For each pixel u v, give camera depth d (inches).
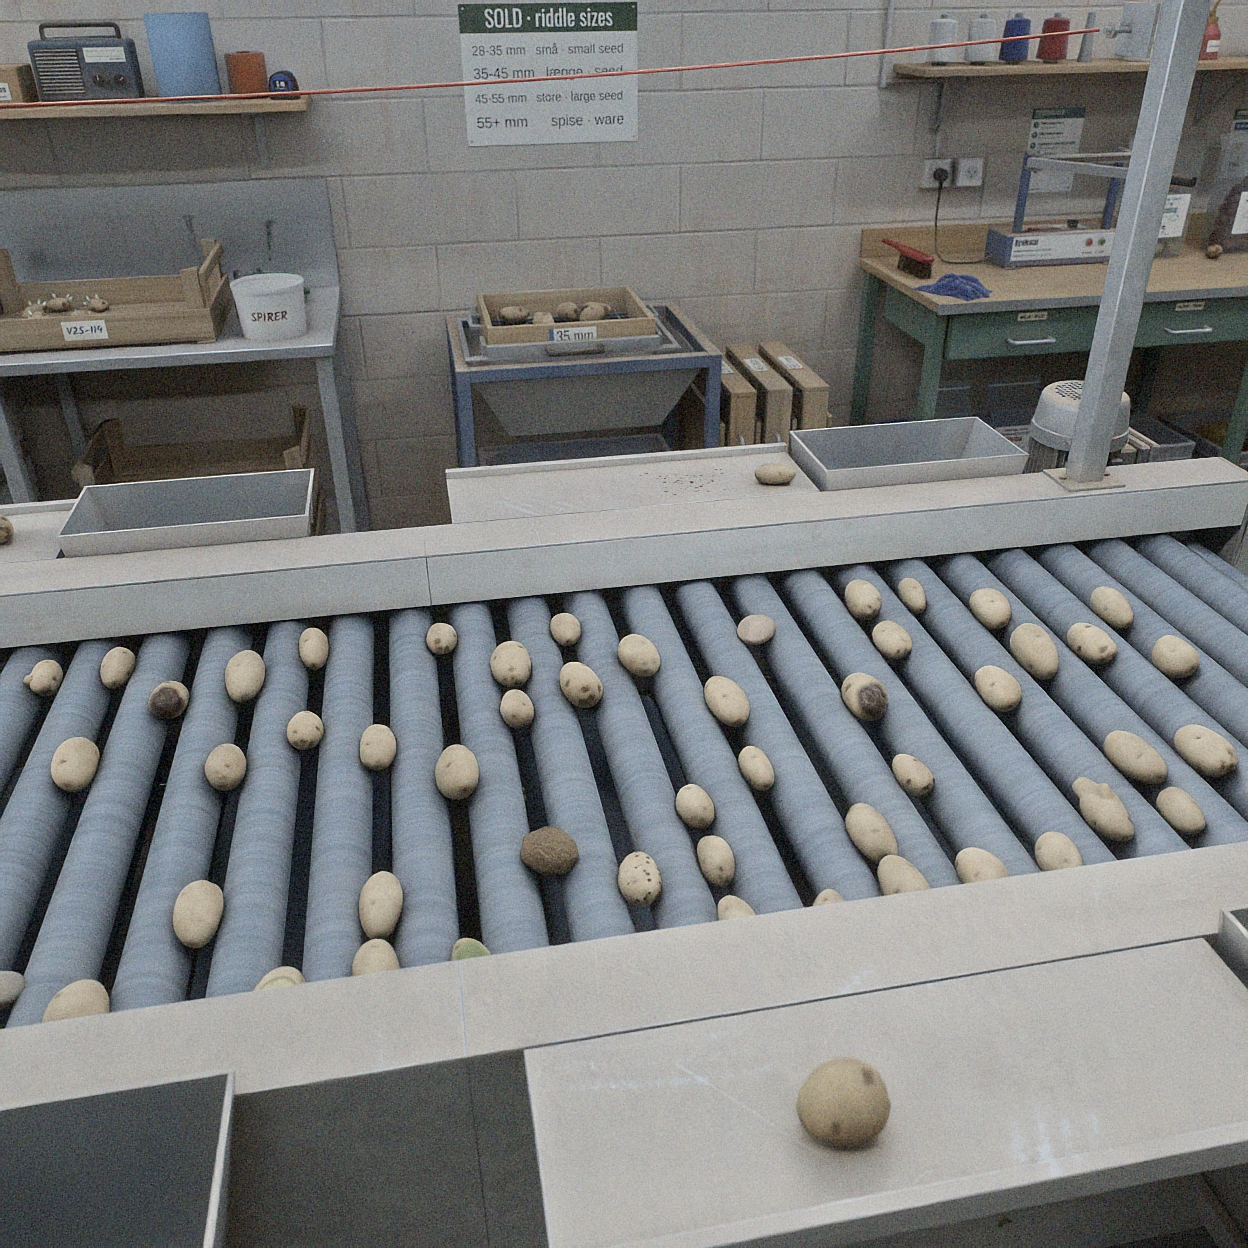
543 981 32.74
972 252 142.46
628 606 59.61
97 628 55.43
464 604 58.91
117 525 63.33
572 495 63.31
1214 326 129.18
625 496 63.14
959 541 62.79
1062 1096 29.26
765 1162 27.70
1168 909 35.06
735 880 41.64
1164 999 31.99
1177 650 52.66
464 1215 34.00
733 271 138.55
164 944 38.46
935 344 124.27
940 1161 27.69
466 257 131.57
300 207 124.55
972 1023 31.31
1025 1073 29.88
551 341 117.49
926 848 42.21
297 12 116.08
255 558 56.74
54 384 129.79
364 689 52.60
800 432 68.68
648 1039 30.93
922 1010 31.72
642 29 123.10
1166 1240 49.96
